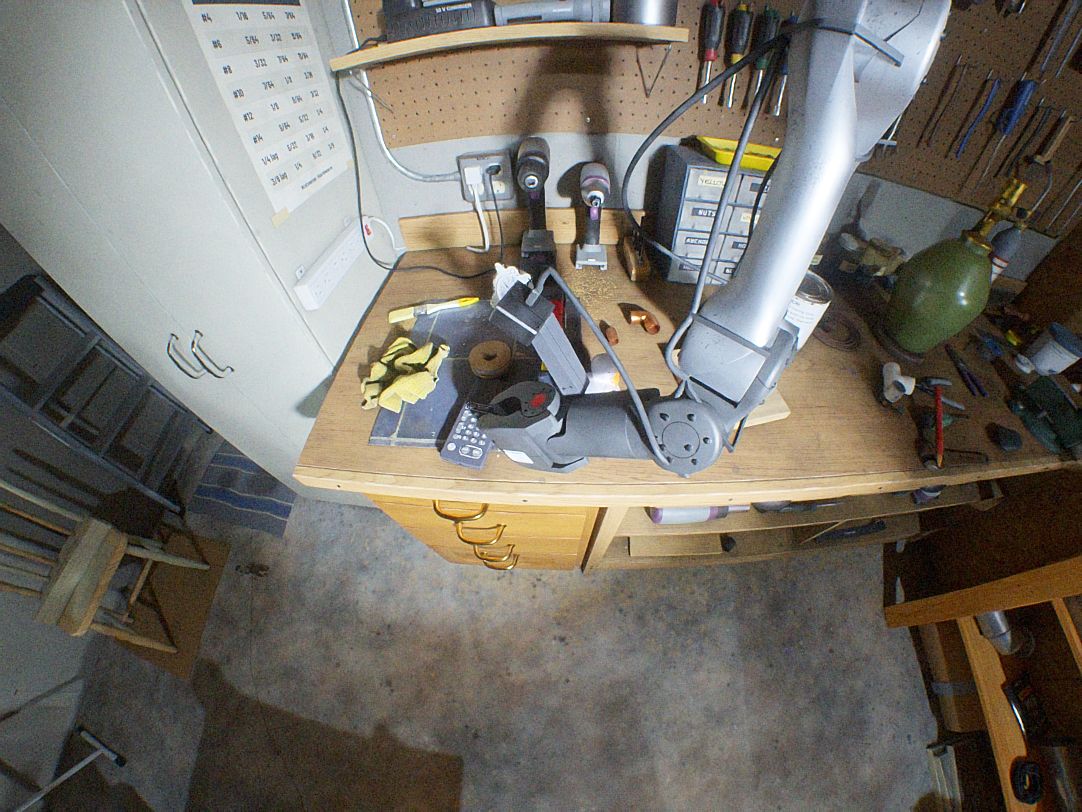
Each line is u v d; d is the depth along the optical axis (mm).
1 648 489
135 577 1081
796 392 510
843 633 925
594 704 902
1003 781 354
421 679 957
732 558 983
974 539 824
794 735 755
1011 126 343
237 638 987
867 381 517
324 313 587
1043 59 247
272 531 1263
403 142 612
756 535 1004
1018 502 677
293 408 733
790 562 1118
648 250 782
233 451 1524
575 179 699
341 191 587
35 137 203
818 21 99
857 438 448
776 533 1000
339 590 1137
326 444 489
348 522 1308
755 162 494
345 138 563
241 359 595
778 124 523
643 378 540
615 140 622
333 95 496
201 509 1312
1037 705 413
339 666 966
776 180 152
